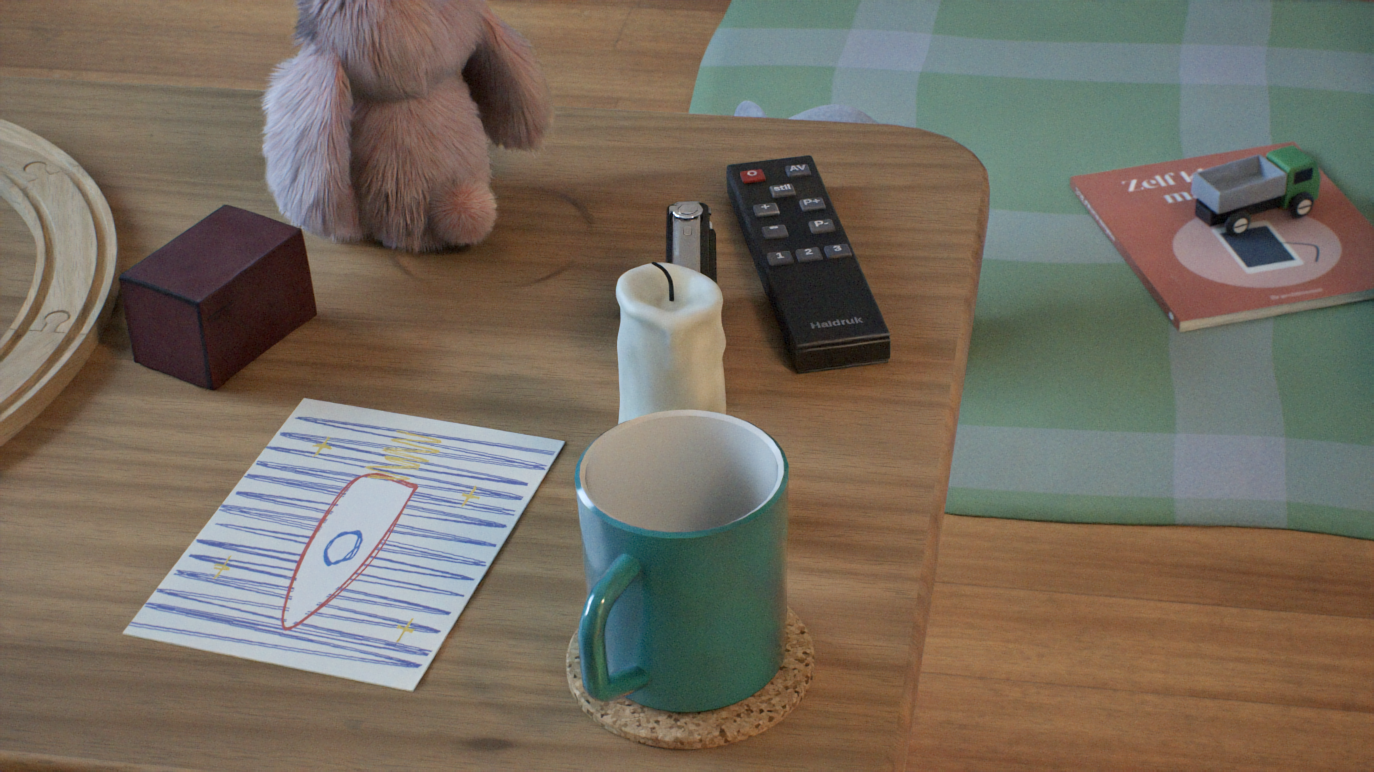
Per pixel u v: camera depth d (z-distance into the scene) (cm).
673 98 235.7
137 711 100.5
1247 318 200.7
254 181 135.2
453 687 101.0
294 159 123.0
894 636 102.5
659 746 97.5
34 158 135.7
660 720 98.0
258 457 114.2
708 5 251.5
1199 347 198.0
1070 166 221.9
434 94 125.5
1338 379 193.7
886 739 97.5
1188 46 239.8
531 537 108.8
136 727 99.7
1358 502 181.0
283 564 107.7
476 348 121.1
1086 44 240.9
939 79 235.7
